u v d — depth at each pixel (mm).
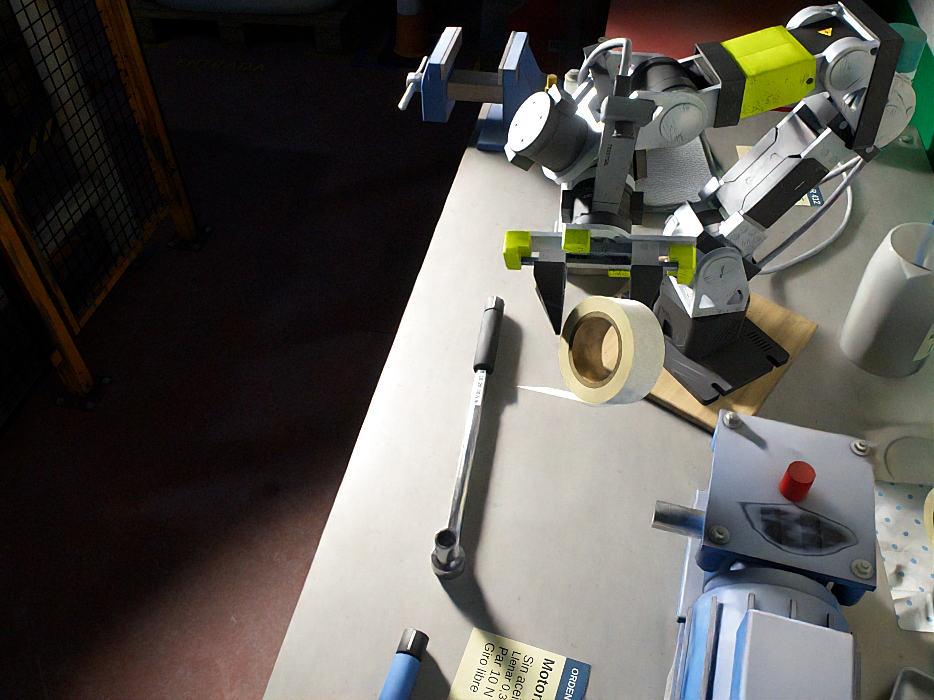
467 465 796
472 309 976
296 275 2402
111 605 1672
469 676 665
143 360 2170
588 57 690
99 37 3604
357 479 807
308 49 3445
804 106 749
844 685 480
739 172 787
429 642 687
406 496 792
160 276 2413
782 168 744
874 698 642
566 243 678
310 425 2003
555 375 899
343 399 2060
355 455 828
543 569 734
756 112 679
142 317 2289
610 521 767
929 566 722
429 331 951
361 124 2996
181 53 3456
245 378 2117
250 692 1541
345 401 2055
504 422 854
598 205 681
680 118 661
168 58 3427
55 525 1810
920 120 1244
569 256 712
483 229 1084
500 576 730
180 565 1737
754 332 909
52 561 1746
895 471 798
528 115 690
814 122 765
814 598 561
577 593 716
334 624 700
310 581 729
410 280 2375
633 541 751
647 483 796
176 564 1738
